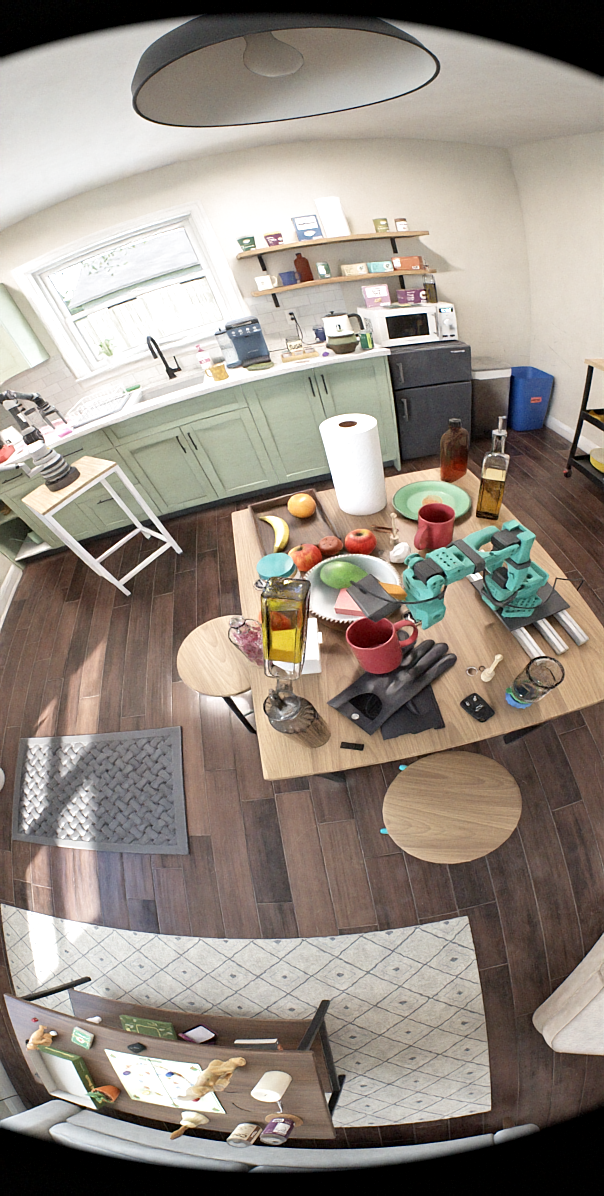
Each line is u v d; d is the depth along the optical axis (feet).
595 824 2.740
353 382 5.695
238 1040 1.480
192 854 3.668
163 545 7.625
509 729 1.811
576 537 5.292
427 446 7.183
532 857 2.755
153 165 2.604
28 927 2.994
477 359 6.478
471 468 7.014
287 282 4.930
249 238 4.080
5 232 3.202
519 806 2.183
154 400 5.735
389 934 2.560
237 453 6.767
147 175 2.870
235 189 3.409
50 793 4.521
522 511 5.943
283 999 2.124
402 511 3.039
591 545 5.112
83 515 7.467
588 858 2.503
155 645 5.949
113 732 5.052
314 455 6.994
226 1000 2.168
